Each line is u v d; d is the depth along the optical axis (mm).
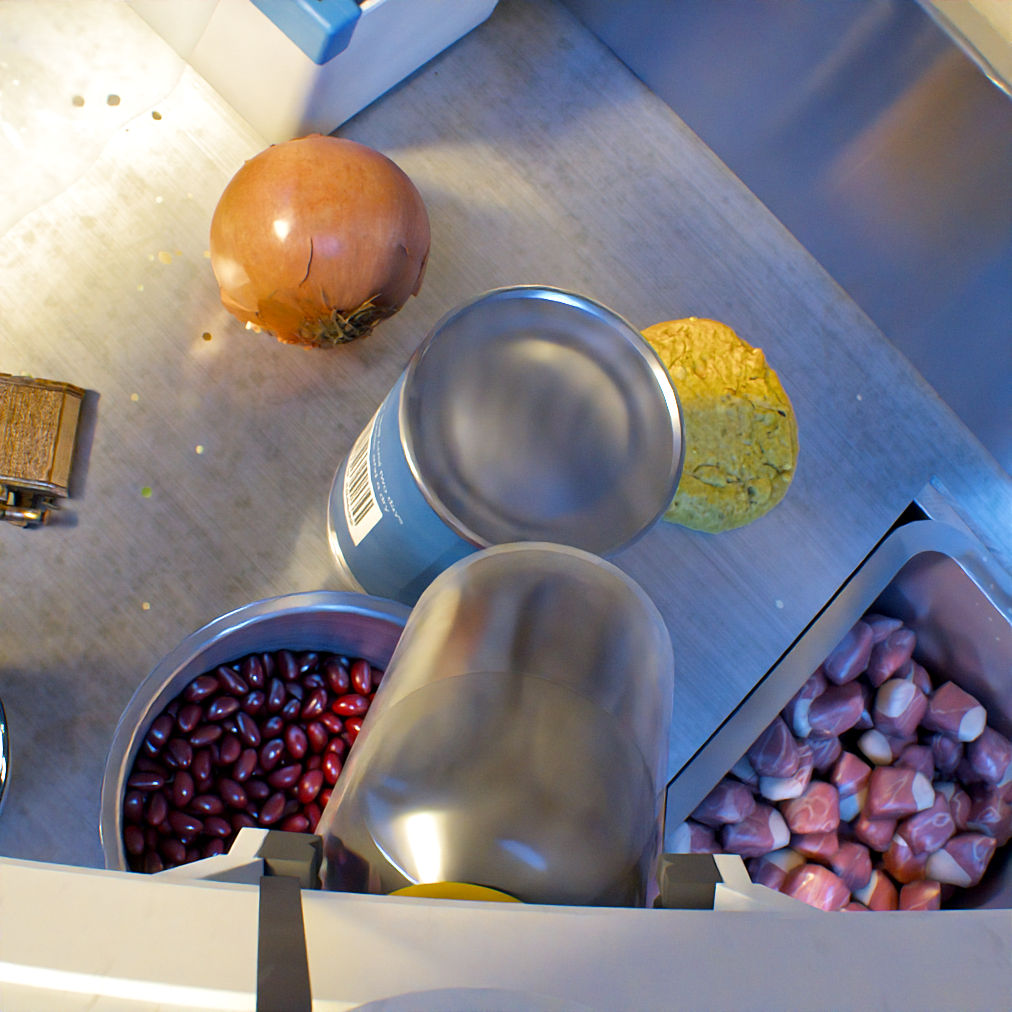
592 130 575
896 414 583
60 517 471
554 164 566
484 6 546
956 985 177
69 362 486
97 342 491
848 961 185
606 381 421
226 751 446
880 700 600
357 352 519
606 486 412
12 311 485
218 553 485
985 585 578
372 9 445
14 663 454
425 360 405
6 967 167
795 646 544
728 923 197
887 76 489
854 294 585
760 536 548
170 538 481
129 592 472
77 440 480
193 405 496
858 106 510
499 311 416
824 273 591
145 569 476
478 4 536
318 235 449
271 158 459
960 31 454
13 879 193
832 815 576
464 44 569
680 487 530
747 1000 173
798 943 191
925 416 587
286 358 511
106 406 486
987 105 464
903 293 563
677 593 531
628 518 410
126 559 475
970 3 460
